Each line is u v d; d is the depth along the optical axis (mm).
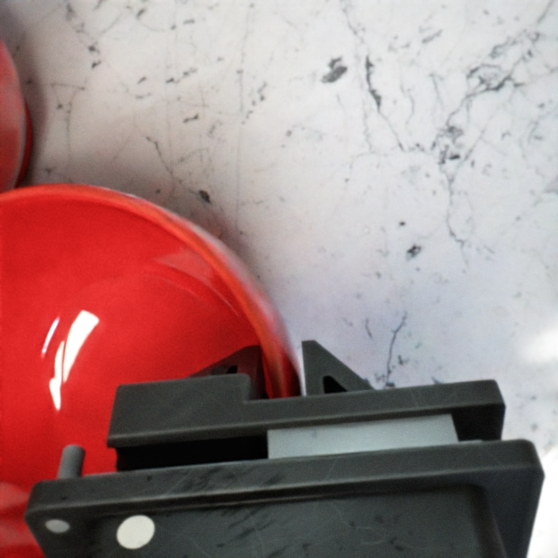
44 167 323
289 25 287
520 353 268
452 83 270
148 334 292
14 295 278
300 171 289
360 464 148
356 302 285
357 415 158
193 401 166
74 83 317
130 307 291
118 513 149
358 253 284
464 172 271
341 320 287
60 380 299
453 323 275
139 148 309
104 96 313
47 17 319
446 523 140
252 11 291
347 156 283
